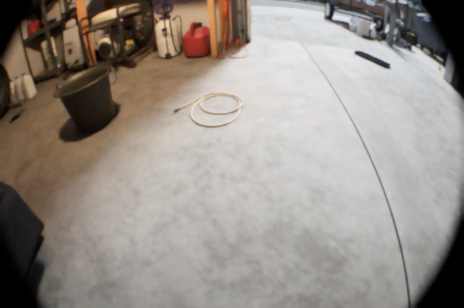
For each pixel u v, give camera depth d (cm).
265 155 72.3
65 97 71.9
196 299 39.3
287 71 127.9
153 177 67.0
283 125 84.6
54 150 80.8
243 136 80.3
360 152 70.9
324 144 75.1
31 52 168.9
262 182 63.9
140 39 192.1
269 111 92.5
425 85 132.1
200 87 113.5
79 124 84.3
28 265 31.8
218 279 43.0
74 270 41.4
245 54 156.0
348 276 39.6
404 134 78.1
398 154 68.6
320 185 61.4
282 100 99.6
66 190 62.7
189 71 133.3
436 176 57.2
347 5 318.1
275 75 122.8
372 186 58.9
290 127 83.4
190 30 139.9
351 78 123.6
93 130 88.5
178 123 88.8
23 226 32.6
